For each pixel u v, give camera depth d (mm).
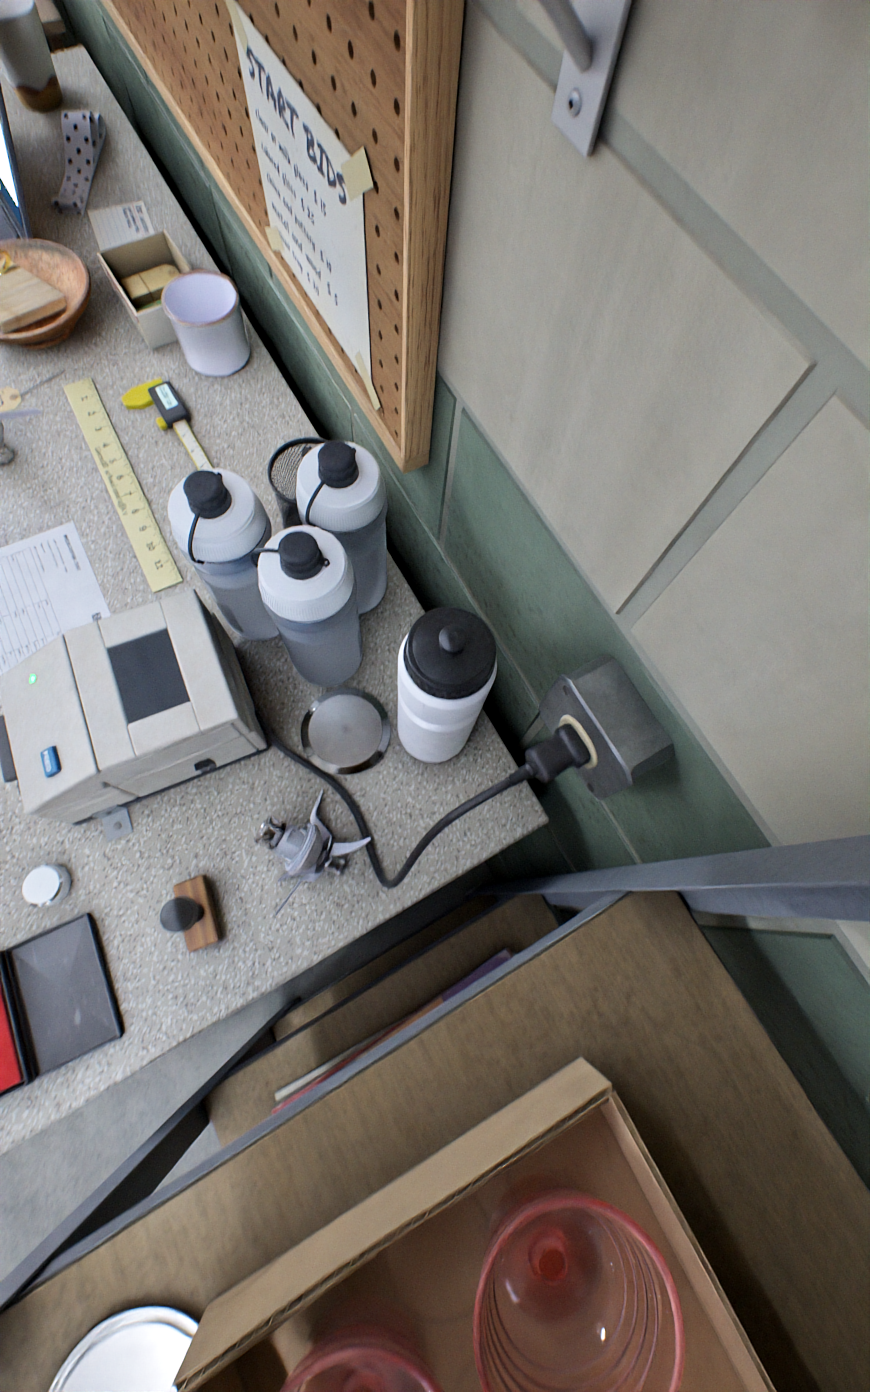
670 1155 350
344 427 751
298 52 369
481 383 403
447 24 269
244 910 562
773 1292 332
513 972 378
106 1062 516
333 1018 713
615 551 354
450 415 469
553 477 377
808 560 241
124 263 786
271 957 551
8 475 701
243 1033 1177
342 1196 334
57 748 494
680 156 212
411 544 719
